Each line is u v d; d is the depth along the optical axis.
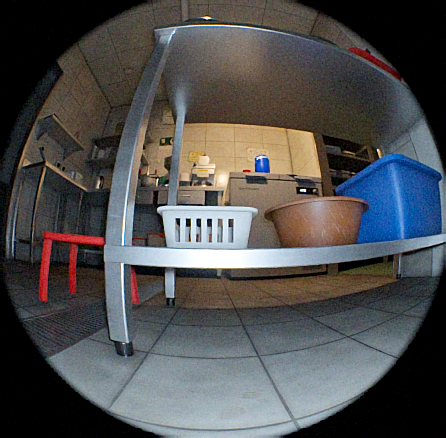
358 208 0.469
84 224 2.427
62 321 0.329
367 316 0.406
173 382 0.212
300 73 0.583
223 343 0.381
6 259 0.894
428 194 0.450
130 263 0.298
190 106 0.818
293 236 0.522
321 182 1.906
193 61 0.559
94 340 0.296
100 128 2.686
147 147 2.752
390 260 2.218
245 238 0.447
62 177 1.455
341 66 0.489
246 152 2.792
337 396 0.136
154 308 0.656
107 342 0.305
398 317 0.312
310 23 1.313
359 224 0.487
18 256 1.121
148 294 0.911
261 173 1.887
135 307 0.630
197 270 2.463
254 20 1.440
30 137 1.185
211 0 1.149
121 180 0.324
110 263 0.296
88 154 2.467
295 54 0.494
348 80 0.549
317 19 1.196
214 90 0.720
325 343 0.318
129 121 0.348
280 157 2.804
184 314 0.614
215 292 1.091
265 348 0.344
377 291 0.659
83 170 2.390
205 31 0.425
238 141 2.822
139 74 2.268
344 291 0.822
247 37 0.448
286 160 2.800
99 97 2.407
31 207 1.364
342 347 0.277
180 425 0.115
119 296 0.286
